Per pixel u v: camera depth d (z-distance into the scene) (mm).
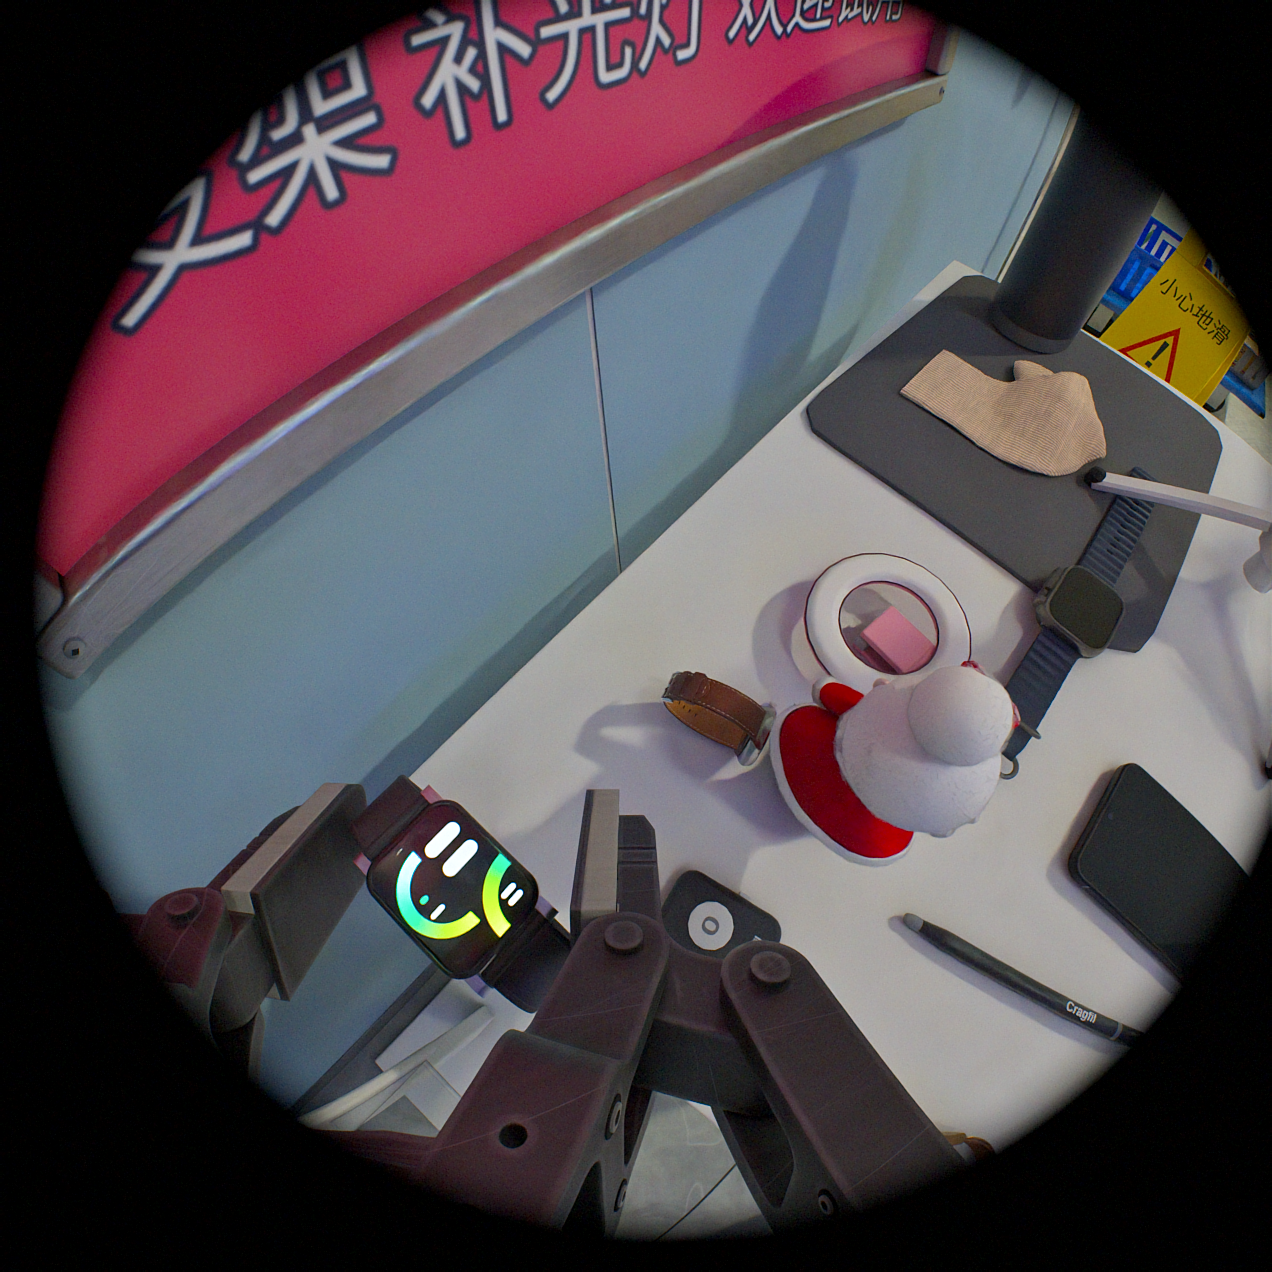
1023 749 267
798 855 244
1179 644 296
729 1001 62
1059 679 274
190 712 188
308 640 219
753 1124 62
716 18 170
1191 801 254
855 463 348
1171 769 262
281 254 123
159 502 130
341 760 288
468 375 204
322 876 92
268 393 143
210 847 237
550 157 165
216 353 125
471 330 173
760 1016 59
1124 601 303
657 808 251
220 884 78
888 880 239
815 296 406
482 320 173
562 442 276
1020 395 360
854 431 355
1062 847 245
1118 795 247
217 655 185
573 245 184
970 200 563
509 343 210
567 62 145
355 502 198
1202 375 1021
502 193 161
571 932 77
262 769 239
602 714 271
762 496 334
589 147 173
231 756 218
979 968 216
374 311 154
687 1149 715
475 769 257
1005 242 868
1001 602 305
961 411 363
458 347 173
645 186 202
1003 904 234
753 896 236
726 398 395
